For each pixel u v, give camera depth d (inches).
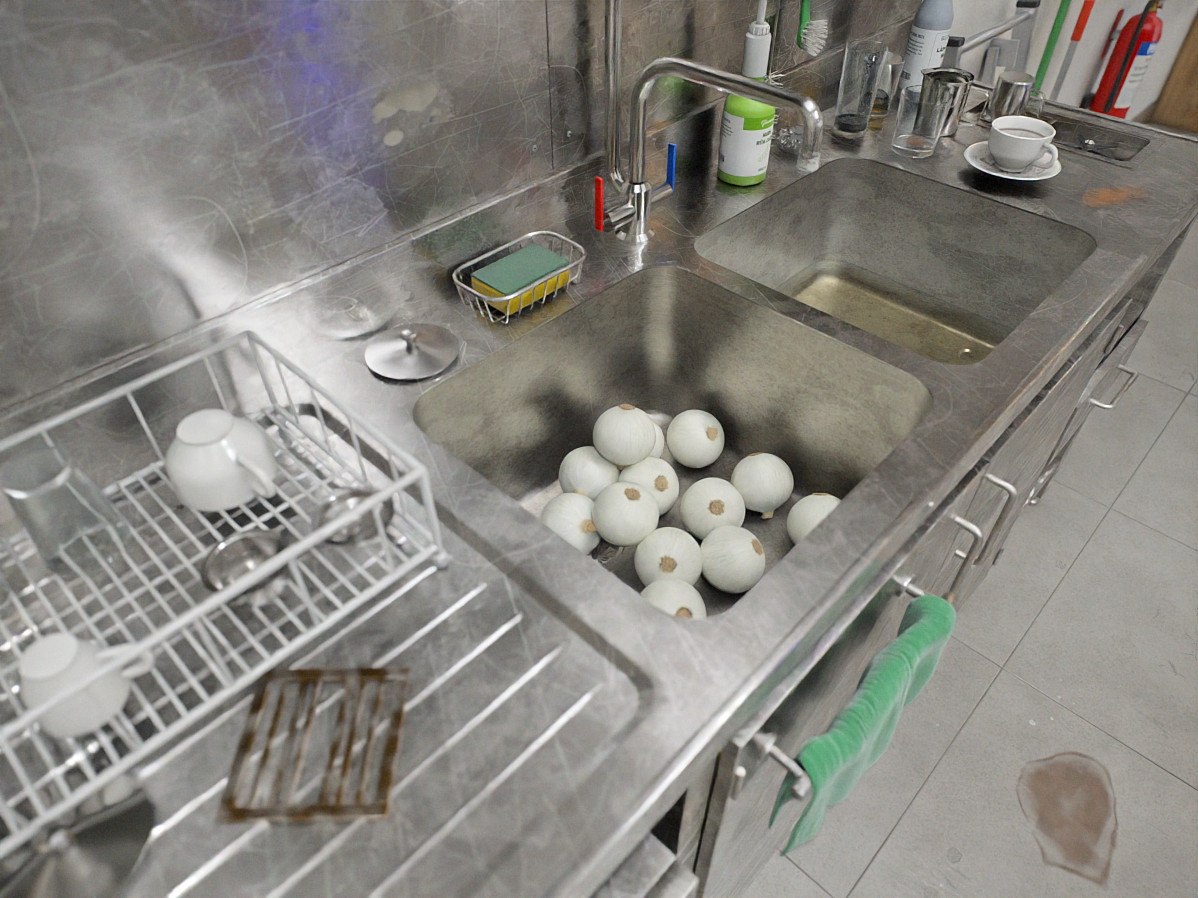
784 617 26.53
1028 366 36.33
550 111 39.96
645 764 22.91
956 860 53.16
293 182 31.88
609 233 45.19
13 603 27.32
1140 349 94.18
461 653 25.91
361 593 26.13
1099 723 60.19
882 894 51.66
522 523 29.51
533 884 20.61
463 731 23.88
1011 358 36.77
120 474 31.36
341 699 24.73
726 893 41.26
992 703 61.37
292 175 31.71
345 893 20.75
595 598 27.08
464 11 33.76
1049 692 62.05
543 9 36.64
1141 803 55.87
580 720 24.22
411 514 30.26
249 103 29.20
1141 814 55.33
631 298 43.09
